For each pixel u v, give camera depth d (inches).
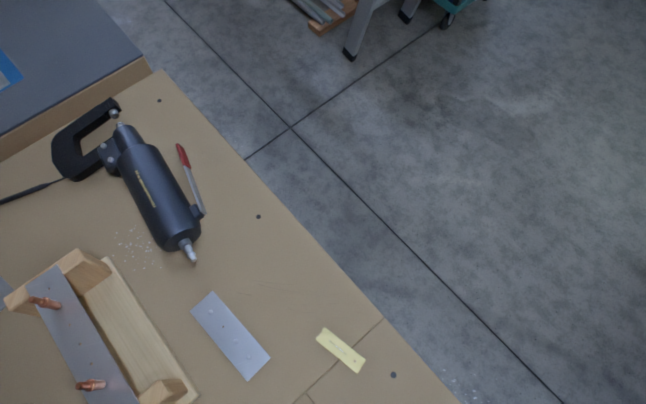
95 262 18.29
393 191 61.55
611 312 53.80
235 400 17.96
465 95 69.26
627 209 60.11
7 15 29.01
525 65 72.03
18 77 26.54
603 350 51.79
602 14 77.33
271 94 69.54
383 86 70.17
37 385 18.26
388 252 57.46
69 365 15.34
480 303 54.38
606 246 57.69
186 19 77.29
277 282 20.20
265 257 20.75
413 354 18.74
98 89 27.07
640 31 75.41
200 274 20.39
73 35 28.15
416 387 18.15
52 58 27.26
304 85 70.35
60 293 16.50
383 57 72.99
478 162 63.64
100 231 21.39
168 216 19.13
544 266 56.49
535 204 60.52
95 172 22.91
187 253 19.47
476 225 59.14
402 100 68.87
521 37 74.90
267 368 18.52
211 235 21.27
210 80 70.92
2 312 19.64
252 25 76.53
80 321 16.03
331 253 57.44
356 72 71.53
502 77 70.89
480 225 59.14
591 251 57.38
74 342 15.70
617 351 51.73
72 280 17.73
